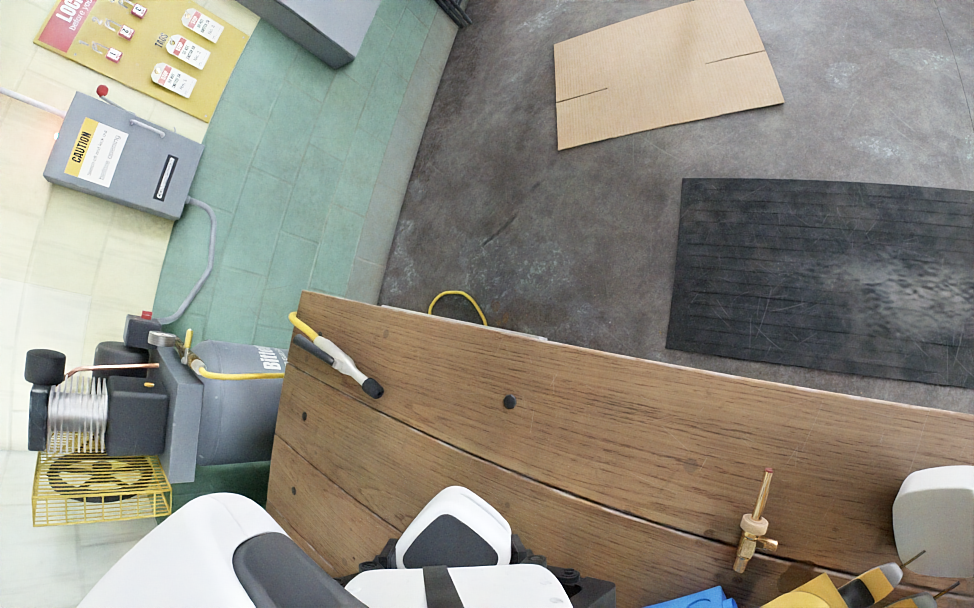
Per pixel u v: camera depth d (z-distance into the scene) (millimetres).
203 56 962
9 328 632
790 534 216
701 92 1175
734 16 1134
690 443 274
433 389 424
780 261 964
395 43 1685
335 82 1463
